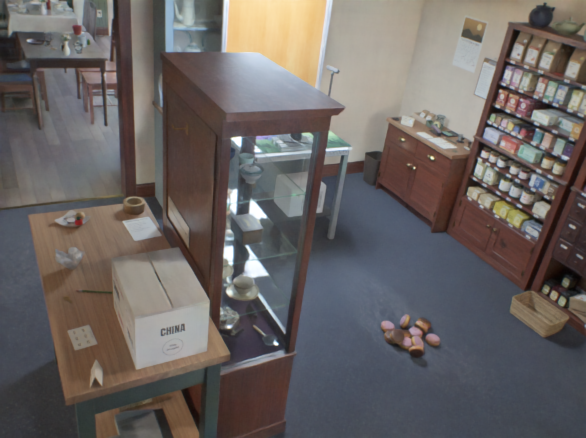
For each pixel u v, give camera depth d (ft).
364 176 18.243
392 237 15.244
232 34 12.561
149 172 15.164
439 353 11.279
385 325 11.596
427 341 11.441
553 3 13.009
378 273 13.578
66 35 17.789
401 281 13.399
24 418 8.702
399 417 9.673
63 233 8.118
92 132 19.012
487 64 14.896
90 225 8.400
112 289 7.132
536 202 13.615
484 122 14.079
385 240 15.049
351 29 15.996
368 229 15.470
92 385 5.731
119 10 12.740
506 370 11.091
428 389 10.353
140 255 6.581
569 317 12.688
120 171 16.674
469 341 11.737
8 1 24.281
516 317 12.709
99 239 8.099
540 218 13.076
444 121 16.687
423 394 10.225
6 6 23.442
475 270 14.280
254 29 12.751
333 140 13.538
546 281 13.244
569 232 12.218
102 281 7.250
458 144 15.315
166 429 7.946
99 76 19.748
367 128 18.142
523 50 12.904
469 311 12.679
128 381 5.843
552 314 12.609
